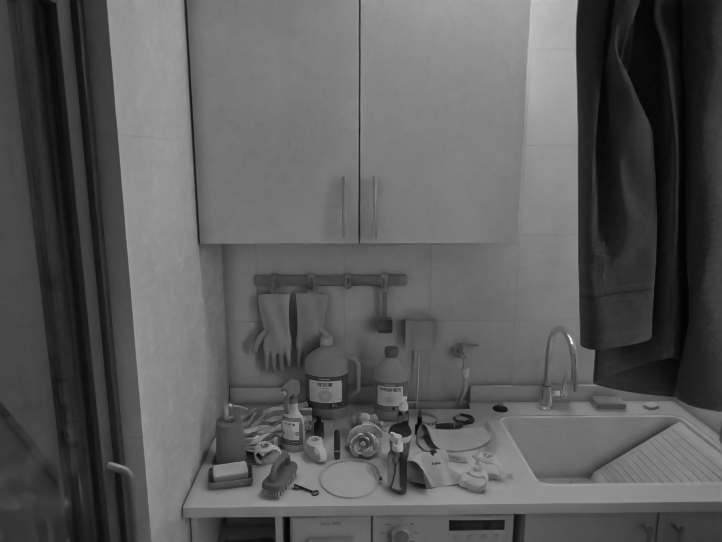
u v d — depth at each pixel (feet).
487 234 5.203
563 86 5.962
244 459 5.299
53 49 3.013
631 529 4.891
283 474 4.859
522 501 4.696
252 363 6.522
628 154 1.846
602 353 2.115
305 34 4.822
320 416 5.815
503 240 5.218
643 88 1.919
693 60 1.795
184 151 4.745
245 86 4.898
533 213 6.230
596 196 1.889
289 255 6.273
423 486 4.910
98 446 3.496
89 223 3.348
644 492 4.823
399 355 6.536
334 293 6.371
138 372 3.670
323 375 6.047
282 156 5.025
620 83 1.788
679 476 5.569
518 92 4.952
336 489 4.866
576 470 6.341
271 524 5.777
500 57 4.890
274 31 4.812
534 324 6.491
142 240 3.752
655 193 1.906
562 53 5.895
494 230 5.197
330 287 6.356
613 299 1.947
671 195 1.890
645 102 1.932
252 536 5.653
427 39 4.849
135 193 3.629
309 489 4.827
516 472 5.130
